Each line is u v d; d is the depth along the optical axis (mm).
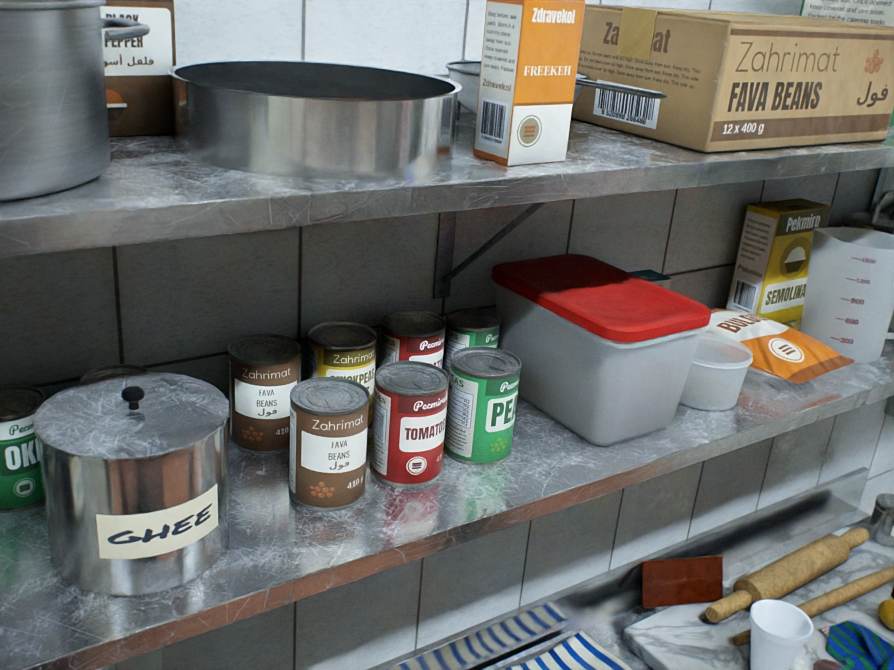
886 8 1095
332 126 662
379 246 1047
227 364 991
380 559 806
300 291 1009
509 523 889
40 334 865
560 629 1482
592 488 944
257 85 856
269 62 855
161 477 691
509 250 1162
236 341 947
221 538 770
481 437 937
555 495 914
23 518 810
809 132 973
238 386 918
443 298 1129
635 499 1527
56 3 543
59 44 557
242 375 910
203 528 738
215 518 751
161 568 721
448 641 1334
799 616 1396
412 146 700
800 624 1393
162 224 582
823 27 923
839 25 938
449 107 731
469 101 917
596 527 1493
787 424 1122
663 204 1295
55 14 549
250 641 1158
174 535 716
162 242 899
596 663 1431
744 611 1553
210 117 678
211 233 603
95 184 614
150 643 698
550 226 1187
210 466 727
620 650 1484
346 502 857
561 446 1004
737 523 1684
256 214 617
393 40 961
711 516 1687
